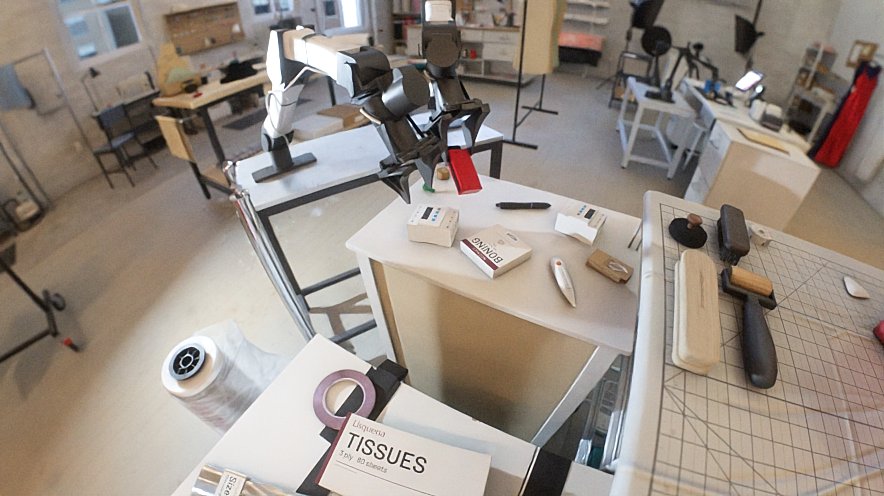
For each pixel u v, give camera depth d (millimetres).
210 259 1718
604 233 669
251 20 4145
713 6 4099
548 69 2782
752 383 242
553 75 5768
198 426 964
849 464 155
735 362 263
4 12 1378
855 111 2518
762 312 284
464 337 679
